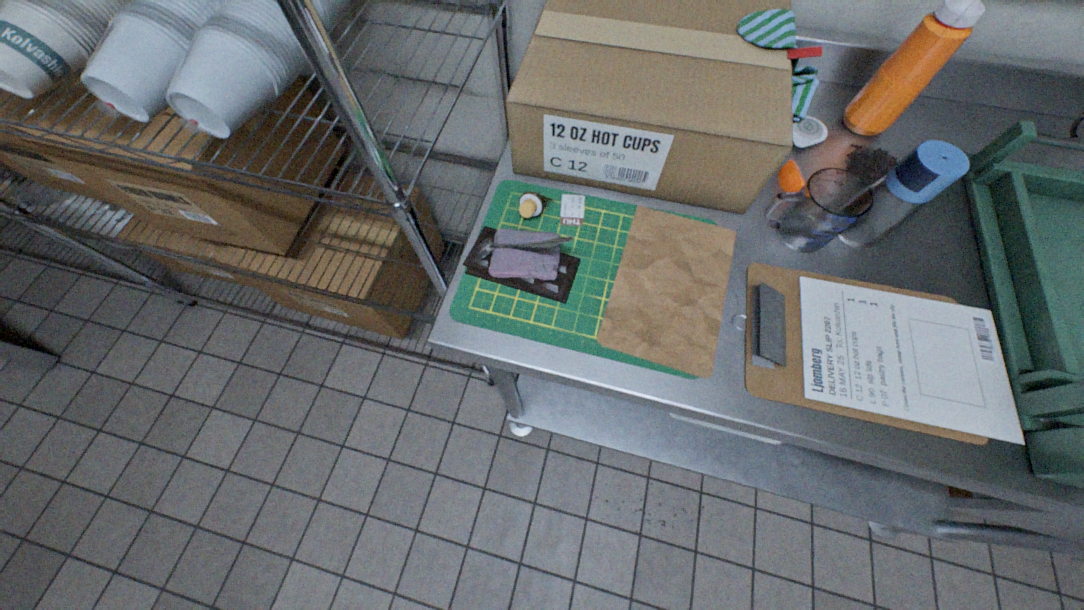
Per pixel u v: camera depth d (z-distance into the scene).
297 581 1.129
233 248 1.047
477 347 0.461
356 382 1.362
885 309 0.467
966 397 0.424
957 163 0.399
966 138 0.580
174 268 1.346
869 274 0.492
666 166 0.489
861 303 0.471
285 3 0.284
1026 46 0.555
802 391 0.431
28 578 1.144
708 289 0.481
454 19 0.729
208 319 1.469
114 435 1.303
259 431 1.300
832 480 1.032
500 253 0.473
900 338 0.452
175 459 1.269
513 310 0.475
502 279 0.483
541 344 0.461
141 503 1.219
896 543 1.144
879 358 0.443
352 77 0.910
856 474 1.037
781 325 0.457
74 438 1.301
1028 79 0.563
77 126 0.719
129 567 1.150
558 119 0.465
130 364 1.402
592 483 1.220
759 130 0.431
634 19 0.514
